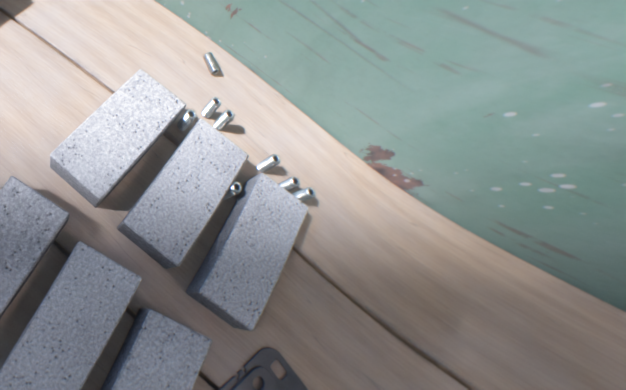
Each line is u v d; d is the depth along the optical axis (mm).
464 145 347
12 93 441
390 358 346
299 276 374
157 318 317
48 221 346
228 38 471
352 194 415
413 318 362
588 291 386
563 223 350
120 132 383
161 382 297
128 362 303
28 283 363
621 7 248
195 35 493
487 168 350
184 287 367
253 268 337
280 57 428
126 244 381
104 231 385
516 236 382
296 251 390
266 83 470
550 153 316
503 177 348
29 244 337
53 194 397
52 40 474
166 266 363
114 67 462
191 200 360
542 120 303
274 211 359
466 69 305
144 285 366
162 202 358
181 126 424
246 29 437
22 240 338
